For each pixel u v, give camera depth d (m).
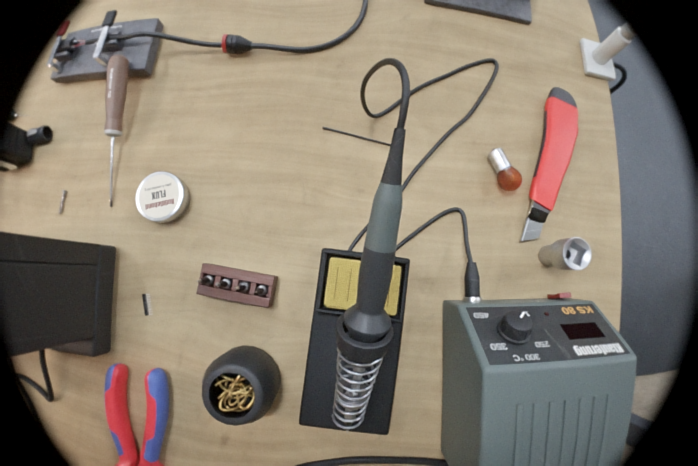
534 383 0.200
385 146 0.313
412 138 0.314
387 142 0.313
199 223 0.305
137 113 0.316
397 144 0.164
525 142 0.314
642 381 1.076
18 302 0.183
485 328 0.231
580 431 0.195
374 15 0.328
